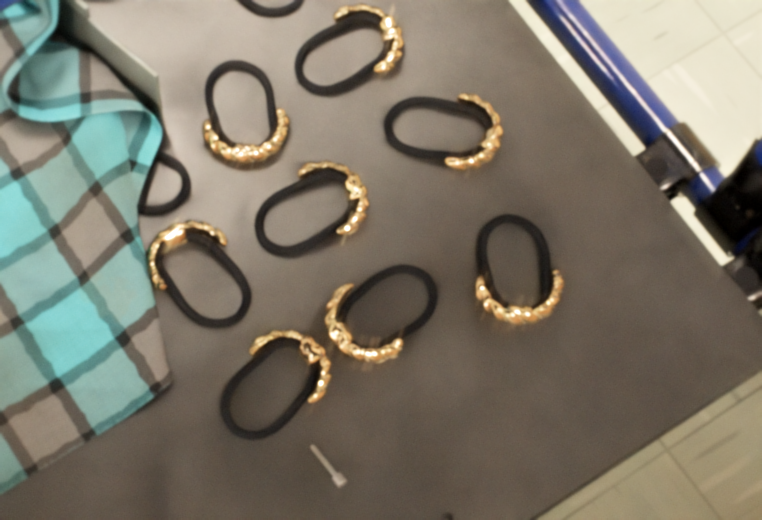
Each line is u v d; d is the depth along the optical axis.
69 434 1.206
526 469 1.210
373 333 1.241
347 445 1.212
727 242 1.298
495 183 1.284
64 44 1.287
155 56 1.310
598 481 1.371
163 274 1.242
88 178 1.253
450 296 1.252
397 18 1.329
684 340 1.247
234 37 1.318
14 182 1.270
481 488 1.204
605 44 1.345
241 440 1.210
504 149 1.294
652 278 1.262
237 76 1.307
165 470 1.201
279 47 1.317
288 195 1.275
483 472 1.208
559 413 1.225
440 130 1.297
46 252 1.251
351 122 1.297
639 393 1.232
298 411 1.219
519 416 1.223
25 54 1.254
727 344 1.247
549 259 1.261
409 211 1.274
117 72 1.284
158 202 1.270
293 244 1.262
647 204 1.282
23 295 1.240
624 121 1.340
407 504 1.199
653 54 1.503
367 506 1.197
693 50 1.506
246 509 1.194
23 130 1.284
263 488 1.199
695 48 1.506
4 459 1.199
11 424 1.208
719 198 1.291
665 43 1.507
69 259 1.248
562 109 1.307
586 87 1.490
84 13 1.250
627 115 1.334
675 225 1.277
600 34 1.349
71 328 1.230
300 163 1.284
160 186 1.274
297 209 1.271
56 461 1.201
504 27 1.329
